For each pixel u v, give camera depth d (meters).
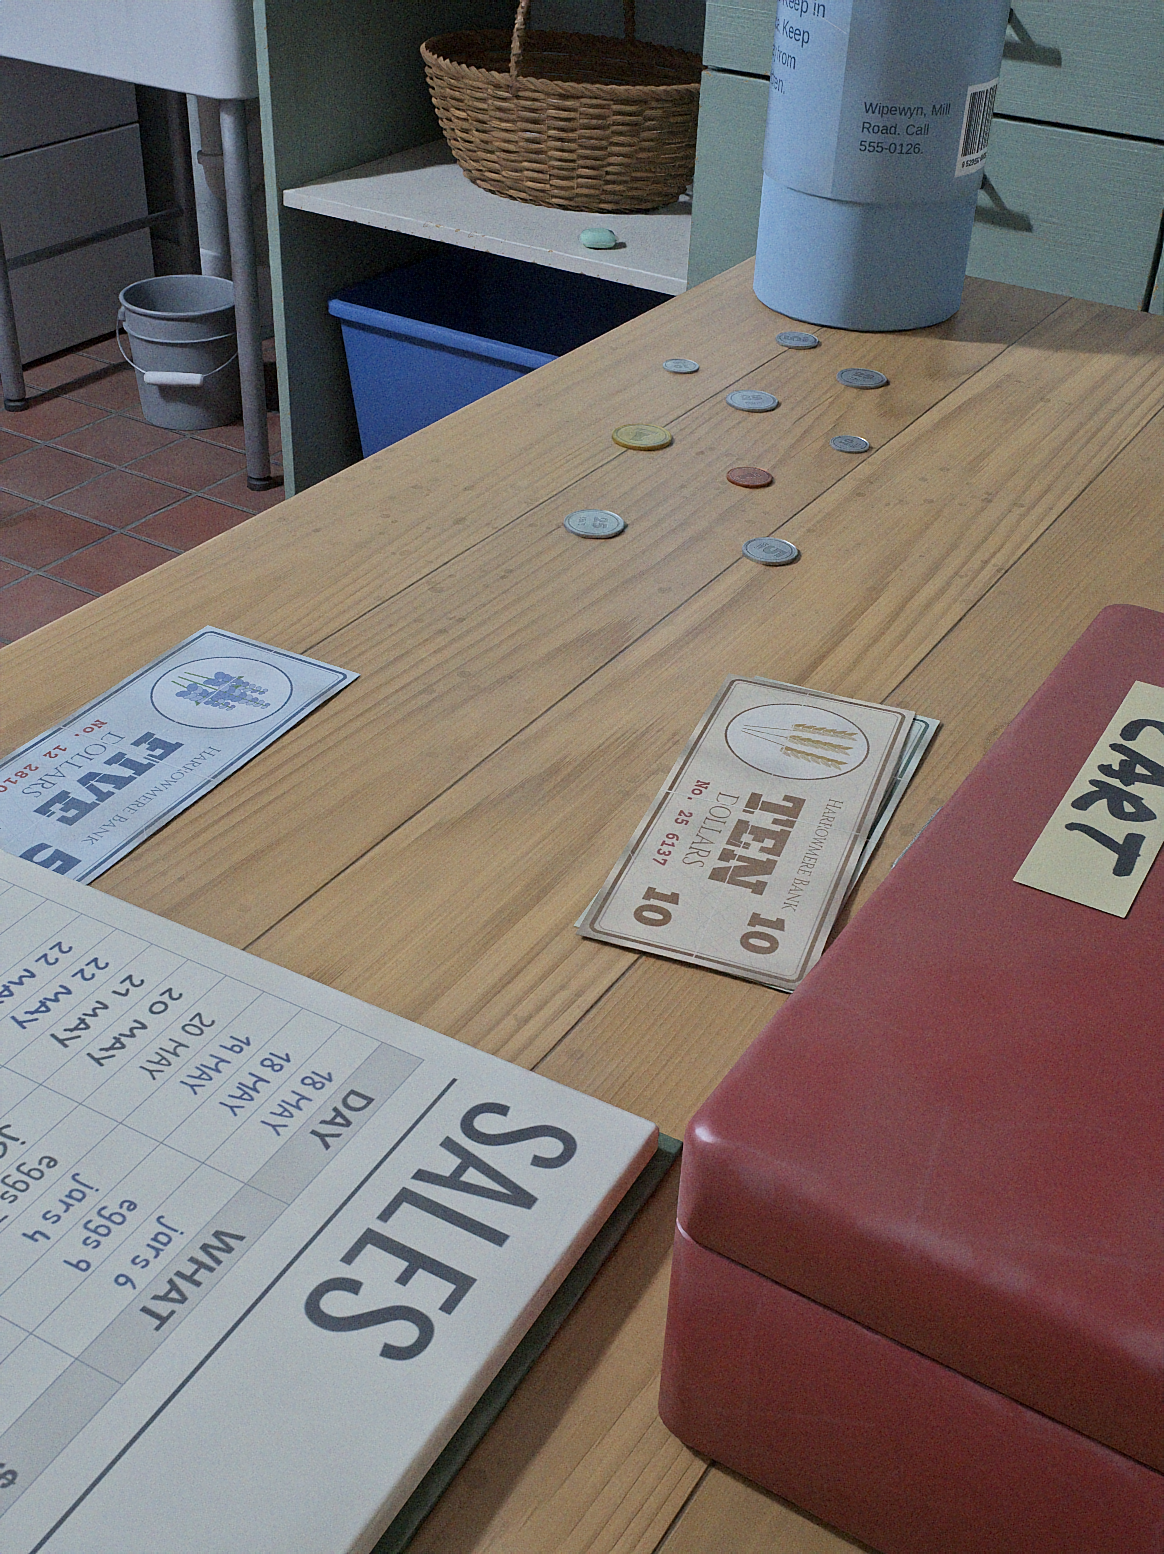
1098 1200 0.291
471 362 2.223
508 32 2.266
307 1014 0.430
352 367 2.341
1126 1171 0.297
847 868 0.506
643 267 1.962
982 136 0.875
